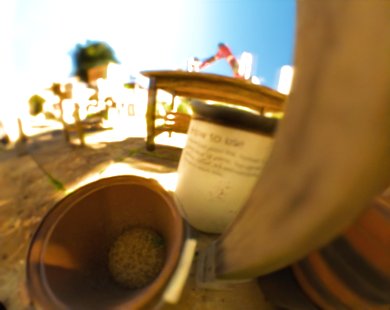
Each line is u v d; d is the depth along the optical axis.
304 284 0.063
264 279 0.147
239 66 0.877
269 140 0.189
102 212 0.204
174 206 0.203
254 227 0.087
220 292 0.149
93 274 0.091
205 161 0.239
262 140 0.188
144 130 1.766
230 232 0.138
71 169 0.444
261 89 0.631
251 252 0.074
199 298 0.134
